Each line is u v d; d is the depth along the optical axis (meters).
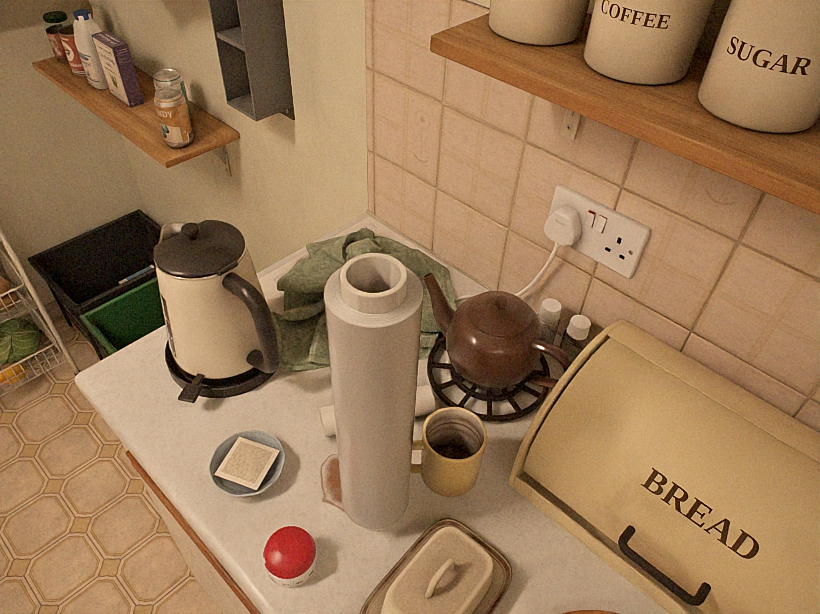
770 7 0.470
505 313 0.846
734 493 0.641
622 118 0.549
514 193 0.944
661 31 0.545
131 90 1.520
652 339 0.780
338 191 1.302
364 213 1.246
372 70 1.032
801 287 0.704
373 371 0.527
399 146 1.079
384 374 0.531
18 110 1.809
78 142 1.984
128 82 1.505
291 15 1.120
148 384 0.925
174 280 0.790
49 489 1.777
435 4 0.870
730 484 0.645
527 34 0.634
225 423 0.881
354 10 1.000
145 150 1.423
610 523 0.720
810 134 0.528
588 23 0.694
